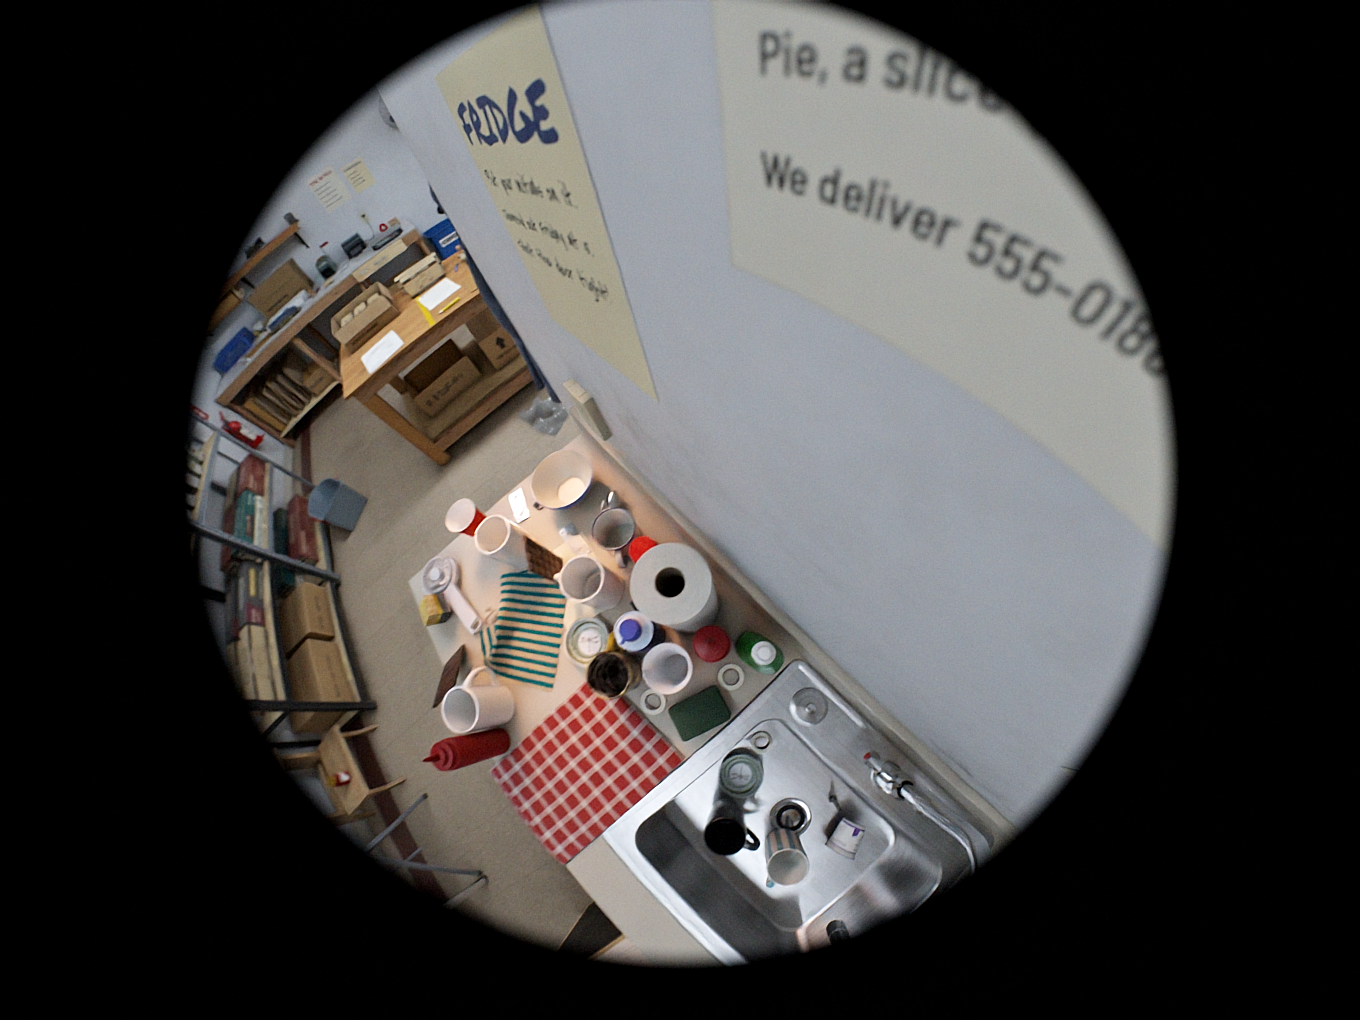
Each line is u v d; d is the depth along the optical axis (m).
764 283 0.127
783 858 0.521
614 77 0.095
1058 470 0.077
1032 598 0.111
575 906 0.939
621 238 0.178
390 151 2.193
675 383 0.265
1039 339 0.063
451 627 0.697
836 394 0.140
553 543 0.764
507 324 0.722
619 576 0.709
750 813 0.586
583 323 0.331
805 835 0.545
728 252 0.129
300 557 1.688
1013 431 0.084
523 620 0.680
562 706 0.591
